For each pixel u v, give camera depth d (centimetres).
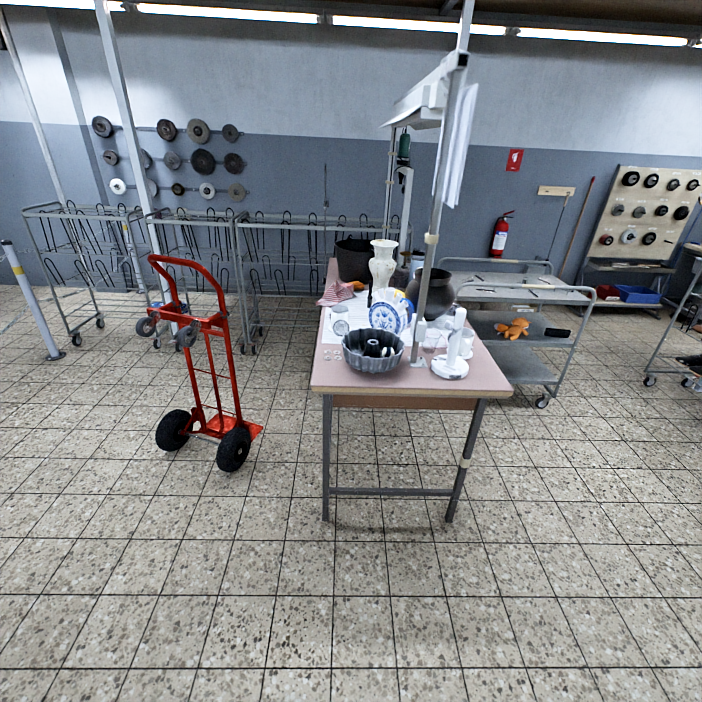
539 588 164.5
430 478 215.8
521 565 173.2
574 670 139.1
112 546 172.3
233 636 143.6
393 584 163.2
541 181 394.2
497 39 332.8
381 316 163.6
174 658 136.8
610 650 145.2
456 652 142.3
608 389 305.5
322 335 169.1
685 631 152.2
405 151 249.6
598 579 169.1
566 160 384.2
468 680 135.1
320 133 368.1
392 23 292.6
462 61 98.2
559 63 342.5
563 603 159.5
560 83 350.3
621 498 209.5
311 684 132.1
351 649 141.7
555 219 414.7
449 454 233.2
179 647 139.8
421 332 140.3
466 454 166.1
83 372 293.0
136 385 281.2
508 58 339.9
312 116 360.6
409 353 158.7
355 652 140.9
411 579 165.4
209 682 131.3
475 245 428.3
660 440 253.6
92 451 222.2
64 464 212.7
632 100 358.2
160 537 177.2
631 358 353.6
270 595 157.0
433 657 140.6
